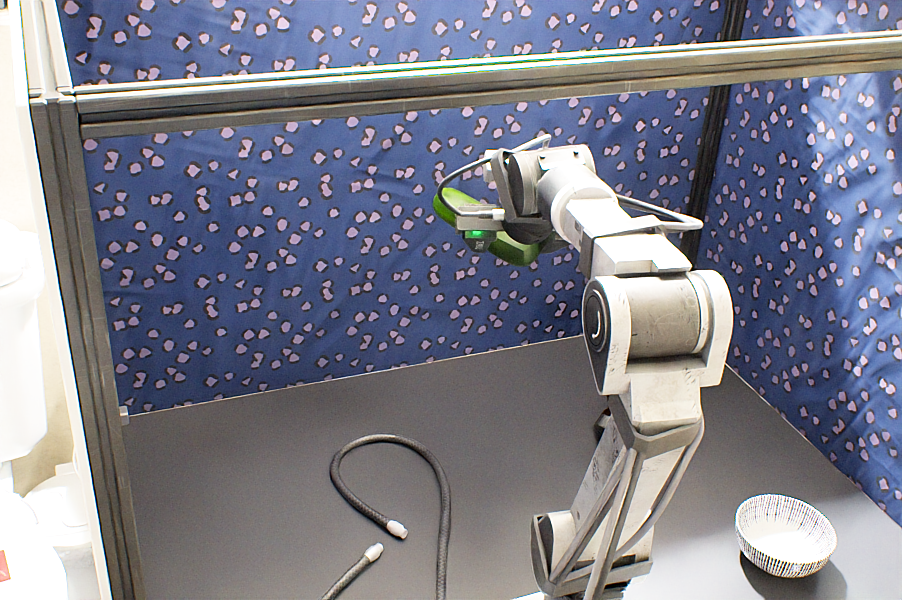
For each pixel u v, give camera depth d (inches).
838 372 48.02
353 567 41.09
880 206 44.00
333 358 52.44
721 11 50.81
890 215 43.54
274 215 47.09
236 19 41.95
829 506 46.59
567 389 53.49
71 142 18.46
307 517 44.08
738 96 52.03
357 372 53.49
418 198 49.57
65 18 39.46
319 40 43.73
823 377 49.06
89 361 21.00
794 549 43.74
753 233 52.51
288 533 43.18
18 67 19.47
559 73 21.61
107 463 22.42
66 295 19.90
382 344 53.19
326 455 47.76
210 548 42.17
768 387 53.20
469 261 52.63
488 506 45.33
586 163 36.03
